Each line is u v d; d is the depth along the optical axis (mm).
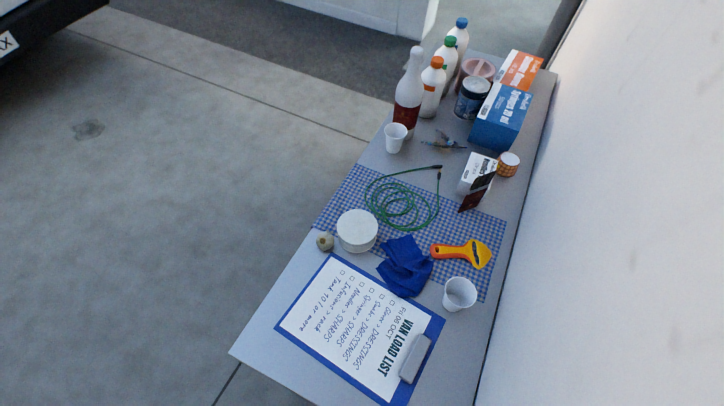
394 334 712
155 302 1560
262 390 1374
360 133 2249
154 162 2035
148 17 2959
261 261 1695
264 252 1724
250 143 2156
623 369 303
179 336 1480
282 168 2049
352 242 780
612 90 635
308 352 686
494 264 818
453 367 684
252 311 1552
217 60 2643
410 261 805
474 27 3073
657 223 343
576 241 512
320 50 2780
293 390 651
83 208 1832
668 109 412
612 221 433
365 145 2187
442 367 684
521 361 524
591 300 403
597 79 760
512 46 2916
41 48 2655
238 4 3147
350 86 2529
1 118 2200
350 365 675
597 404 317
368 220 816
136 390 1358
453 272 802
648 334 292
